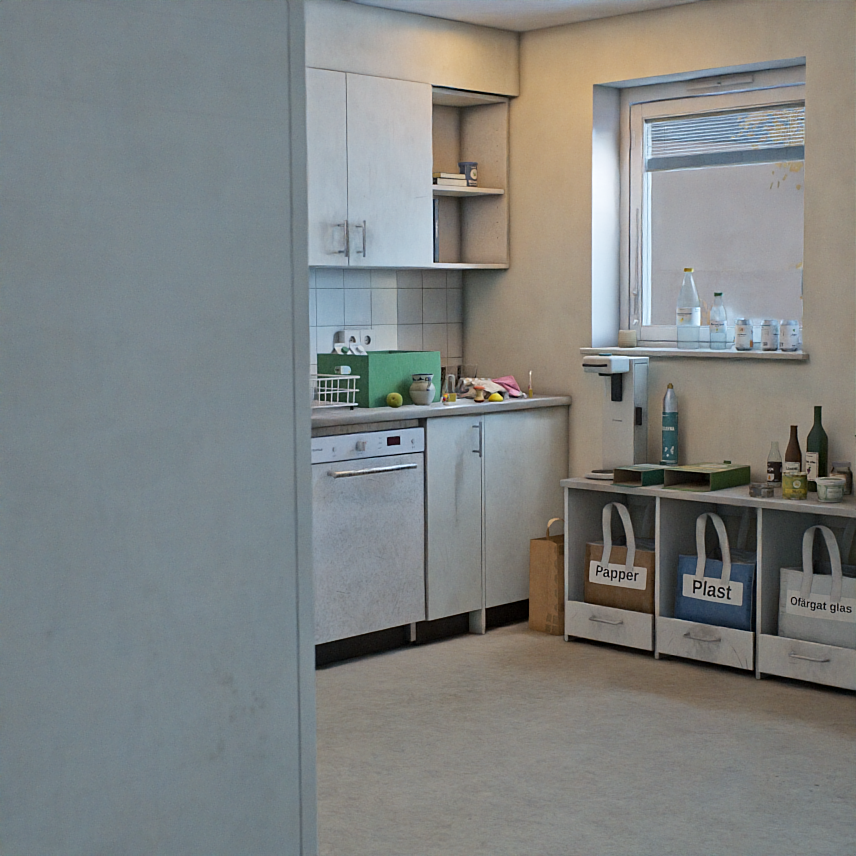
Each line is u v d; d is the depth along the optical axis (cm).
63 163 102.3
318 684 510.0
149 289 107.9
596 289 603.8
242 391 114.5
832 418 530.7
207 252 111.4
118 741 108.0
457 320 650.4
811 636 500.6
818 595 498.3
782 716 466.7
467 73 598.6
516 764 421.1
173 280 109.3
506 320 635.0
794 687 501.0
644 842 360.2
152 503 109.1
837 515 485.2
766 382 548.5
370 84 559.7
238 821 116.4
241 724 116.1
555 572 579.8
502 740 443.9
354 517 532.4
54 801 104.5
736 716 467.2
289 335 117.5
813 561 522.3
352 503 531.3
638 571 550.7
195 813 113.4
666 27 568.8
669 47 568.5
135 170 106.5
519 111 622.4
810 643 495.6
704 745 437.4
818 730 451.5
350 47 553.1
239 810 116.5
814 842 359.3
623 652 552.1
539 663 536.6
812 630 500.2
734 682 508.1
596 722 461.9
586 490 574.1
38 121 100.8
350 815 380.7
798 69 551.0
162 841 111.3
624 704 481.9
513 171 626.9
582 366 608.0
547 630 584.5
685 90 585.9
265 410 116.2
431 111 583.5
